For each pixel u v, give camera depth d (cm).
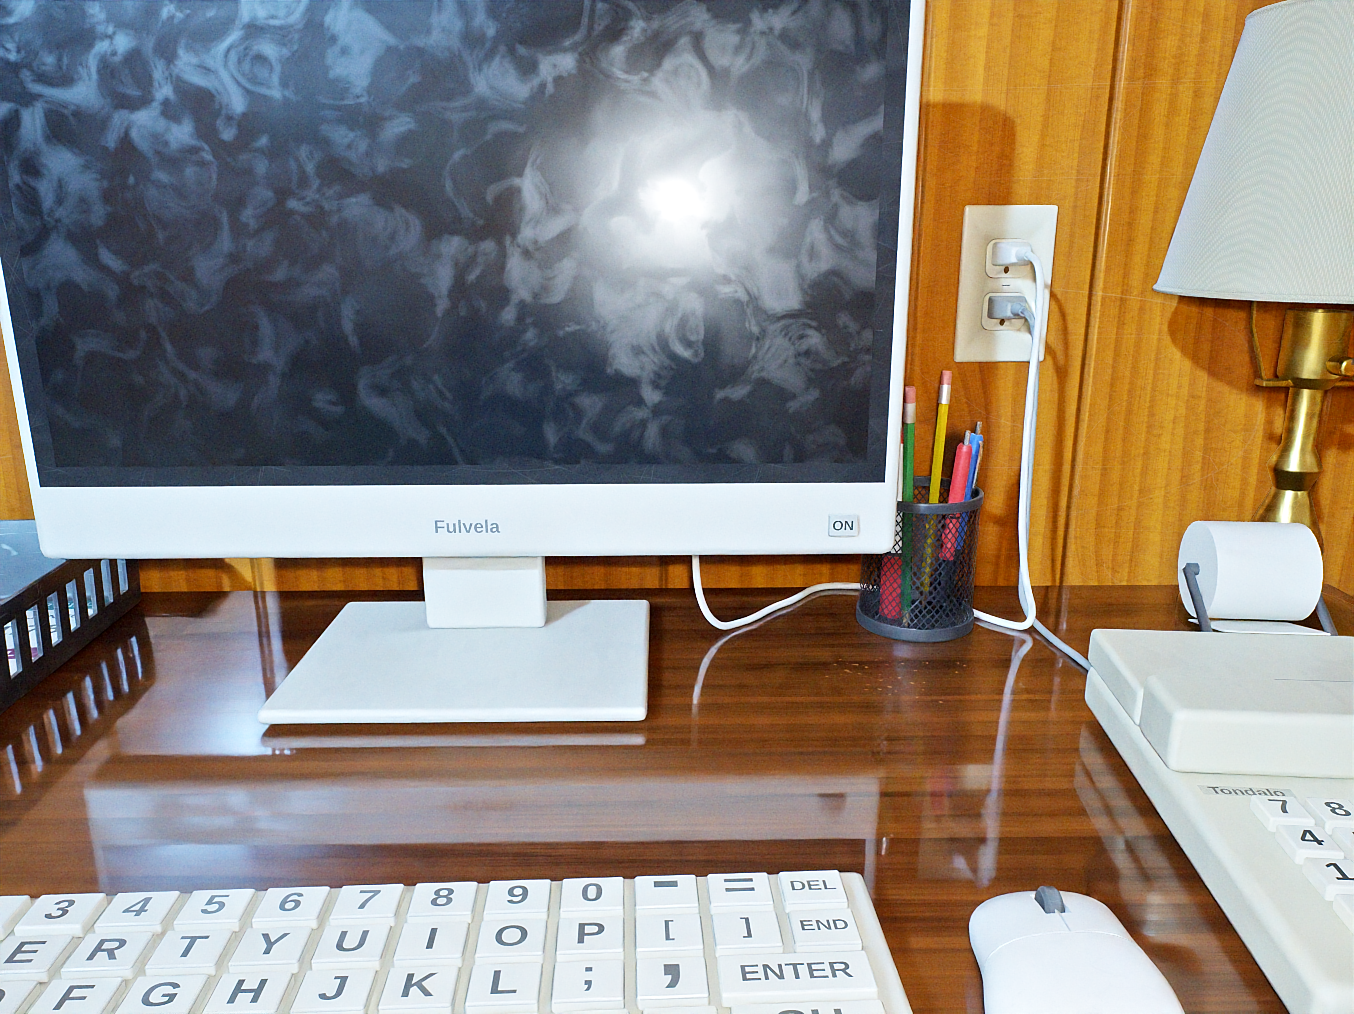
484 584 68.9
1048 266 77.9
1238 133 63.1
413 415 61.4
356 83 56.5
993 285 78.3
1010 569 85.0
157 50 55.9
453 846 47.5
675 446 62.2
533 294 59.7
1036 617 75.0
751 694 62.8
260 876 45.4
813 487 63.1
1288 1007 36.4
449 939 38.3
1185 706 47.3
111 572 73.3
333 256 58.9
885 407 61.8
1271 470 70.5
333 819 49.7
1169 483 83.2
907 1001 36.2
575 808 50.6
